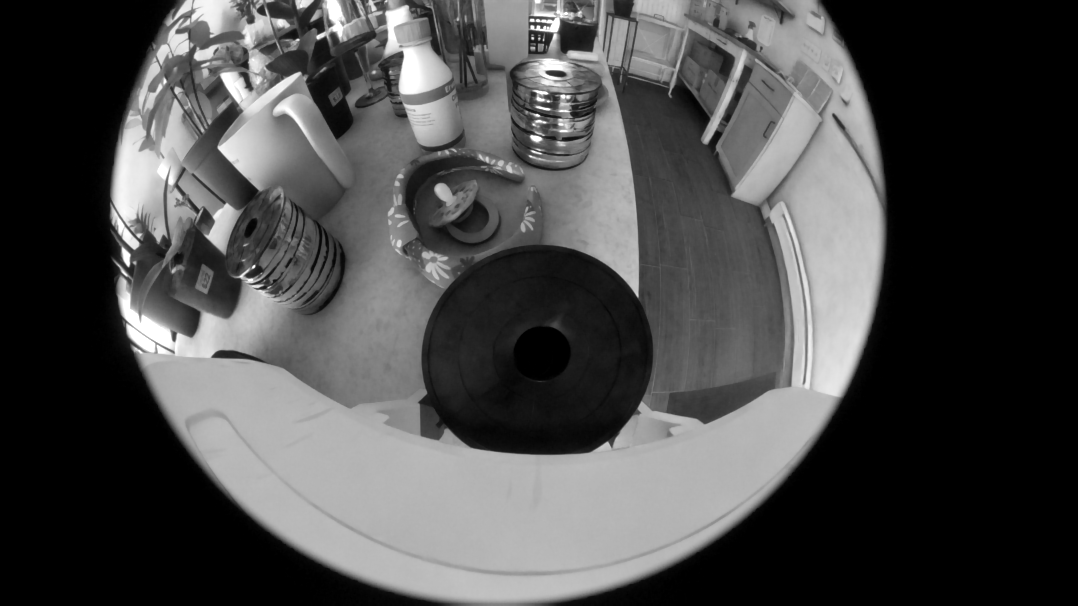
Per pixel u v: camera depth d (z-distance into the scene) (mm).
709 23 924
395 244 163
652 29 1577
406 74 181
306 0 1019
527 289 87
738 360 565
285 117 142
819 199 404
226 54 444
